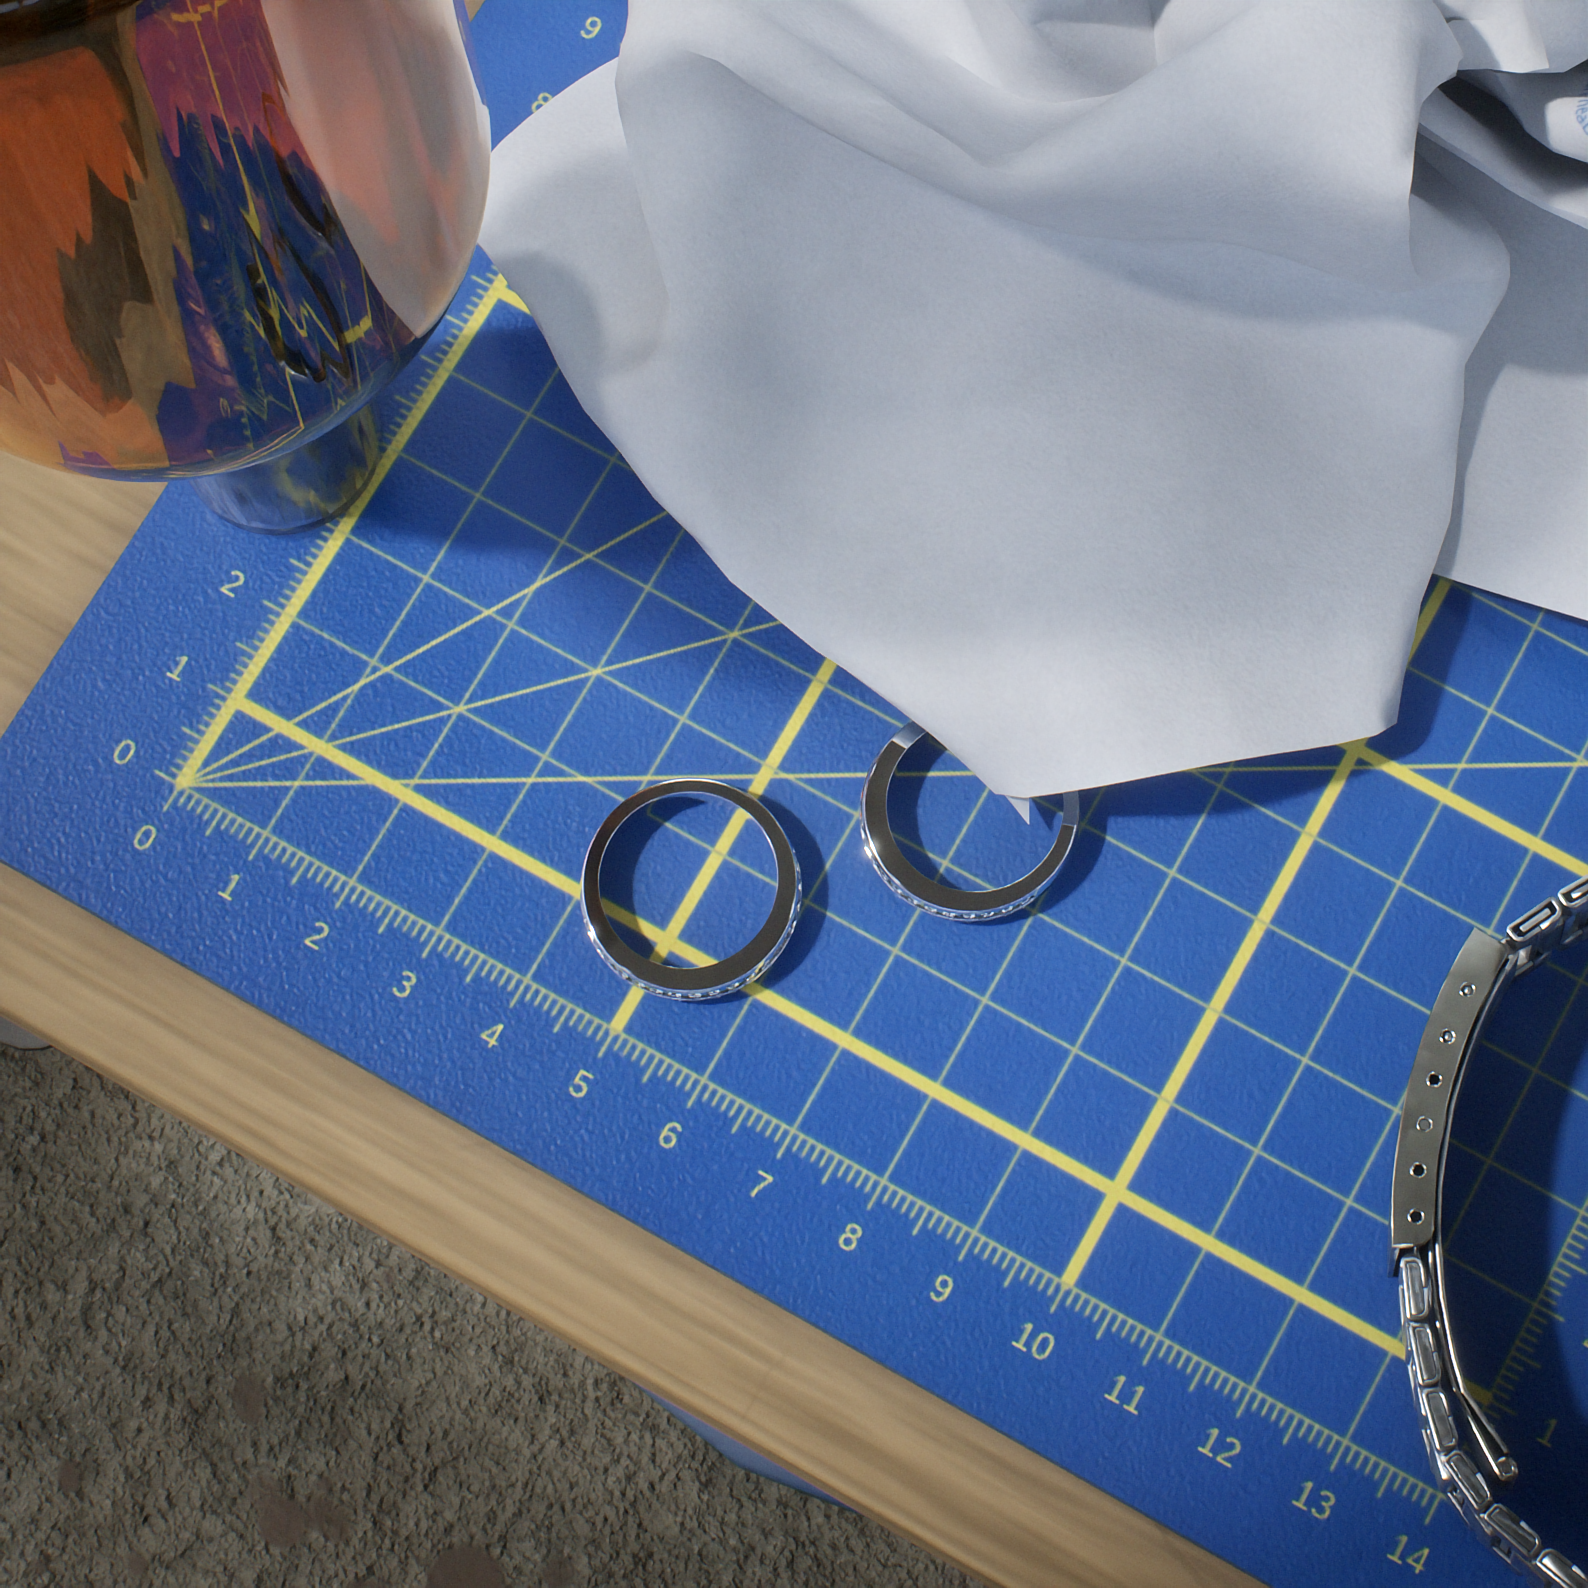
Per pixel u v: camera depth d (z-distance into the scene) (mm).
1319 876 425
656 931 422
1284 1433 406
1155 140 397
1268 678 420
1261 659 420
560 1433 1105
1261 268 435
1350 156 396
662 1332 412
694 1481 1102
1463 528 435
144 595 433
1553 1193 414
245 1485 1100
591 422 440
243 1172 1128
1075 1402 407
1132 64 419
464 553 435
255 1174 1128
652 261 424
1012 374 427
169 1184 1126
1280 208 403
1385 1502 404
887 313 428
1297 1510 404
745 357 417
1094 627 416
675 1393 411
